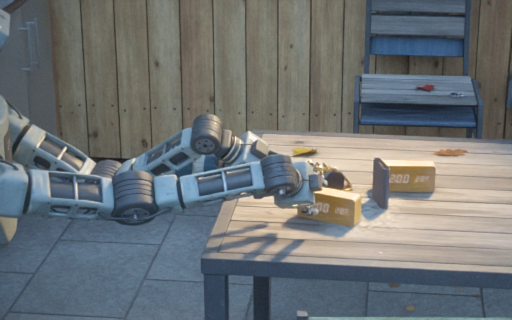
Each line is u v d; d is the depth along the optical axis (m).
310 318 2.134
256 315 3.620
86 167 2.794
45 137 2.806
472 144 3.353
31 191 2.375
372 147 3.319
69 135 5.212
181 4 4.948
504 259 2.634
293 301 4.063
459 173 3.135
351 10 4.892
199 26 4.976
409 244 2.707
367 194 2.988
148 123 5.159
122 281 4.192
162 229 4.625
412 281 2.598
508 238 2.743
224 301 2.665
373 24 4.748
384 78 4.691
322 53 4.970
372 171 3.142
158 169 2.727
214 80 5.057
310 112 5.072
